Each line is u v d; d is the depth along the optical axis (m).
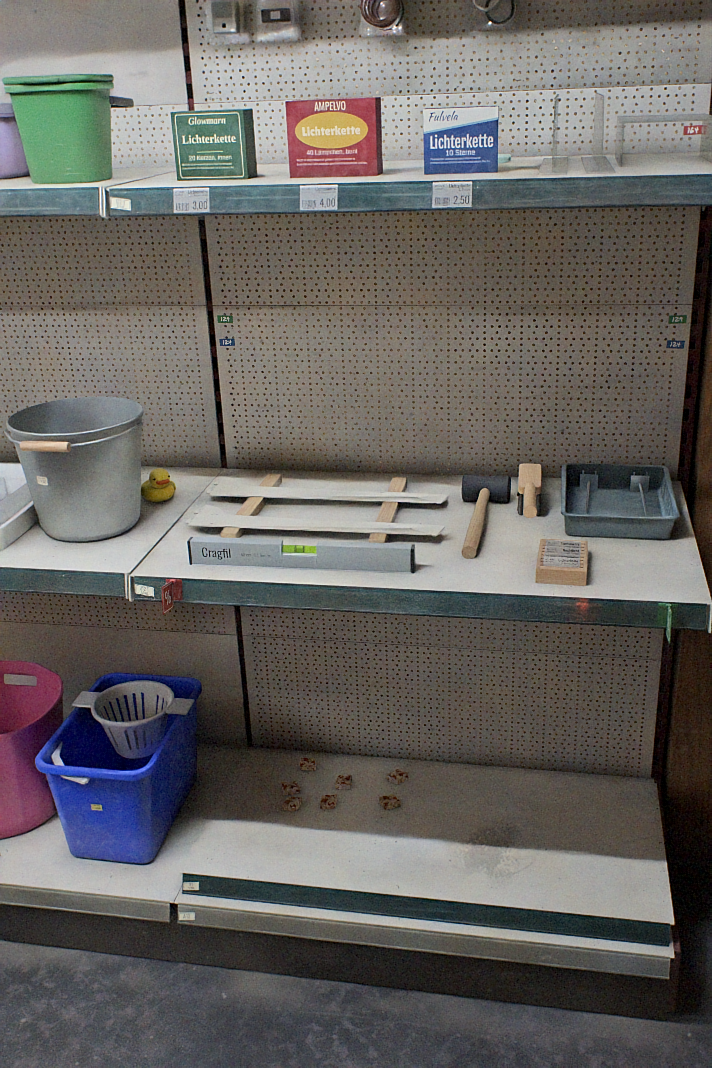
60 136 1.773
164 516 2.124
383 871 2.173
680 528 1.973
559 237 2.056
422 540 1.969
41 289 2.302
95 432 1.903
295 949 2.184
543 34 2.003
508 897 2.088
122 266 2.340
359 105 1.693
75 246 2.248
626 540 1.932
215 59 2.046
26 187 1.766
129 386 2.353
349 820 2.336
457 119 1.678
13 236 2.266
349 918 2.110
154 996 2.183
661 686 2.461
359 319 2.195
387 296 2.255
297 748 2.658
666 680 2.396
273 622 2.525
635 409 2.160
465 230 2.084
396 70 2.076
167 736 2.263
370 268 2.149
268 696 2.721
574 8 1.897
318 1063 2.017
